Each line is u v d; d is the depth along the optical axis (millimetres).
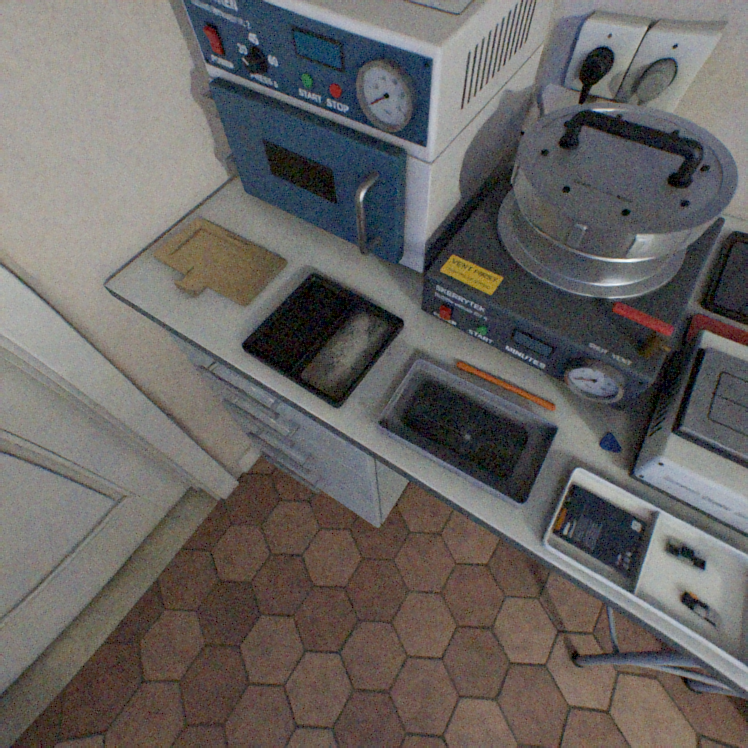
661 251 489
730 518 489
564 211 482
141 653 1208
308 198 657
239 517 1378
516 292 560
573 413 581
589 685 1162
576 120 510
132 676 1184
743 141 693
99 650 1214
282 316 657
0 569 968
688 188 499
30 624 1117
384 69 463
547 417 578
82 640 1226
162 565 1312
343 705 1145
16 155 552
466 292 563
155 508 1309
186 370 980
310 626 1231
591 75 666
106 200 655
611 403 562
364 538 1343
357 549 1328
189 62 667
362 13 455
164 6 614
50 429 880
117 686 1176
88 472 1020
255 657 1196
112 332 771
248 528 1361
